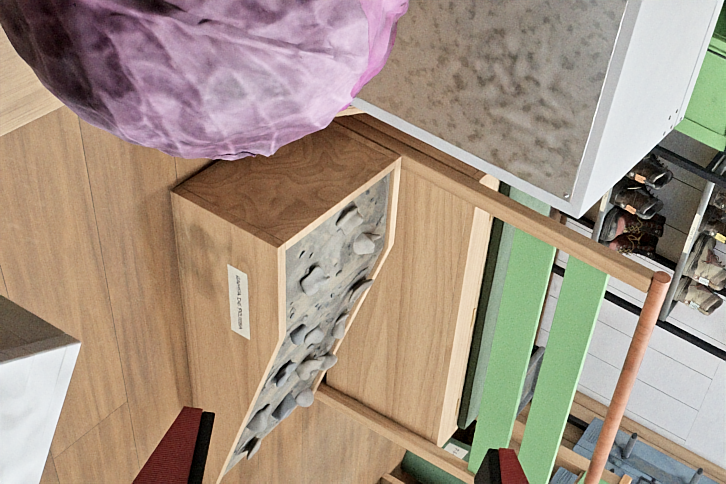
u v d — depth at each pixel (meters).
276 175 2.040
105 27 0.349
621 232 4.096
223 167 2.016
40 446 0.818
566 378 2.408
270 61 0.374
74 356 0.806
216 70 0.365
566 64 1.375
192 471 0.147
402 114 1.527
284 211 1.969
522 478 0.174
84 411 2.002
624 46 1.328
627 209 3.881
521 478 0.173
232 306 2.064
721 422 4.884
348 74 0.409
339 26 0.390
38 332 0.792
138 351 2.076
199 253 2.007
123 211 1.835
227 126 0.389
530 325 2.354
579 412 5.085
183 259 2.043
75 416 1.982
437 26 1.426
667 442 5.091
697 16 1.596
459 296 2.438
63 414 1.945
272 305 2.004
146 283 1.996
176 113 0.378
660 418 5.052
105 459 2.145
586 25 1.334
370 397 2.843
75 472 2.067
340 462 3.435
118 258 1.883
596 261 2.133
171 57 0.357
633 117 1.518
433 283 2.451
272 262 1.923
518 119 1.450
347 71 0.406
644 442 5.052
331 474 3.409
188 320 2.167
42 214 1.655
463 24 1.407
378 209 2.233
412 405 2.780
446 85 1.469
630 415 5.134
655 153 3.626
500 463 0.175
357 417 2.862
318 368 2.648
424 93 1.492
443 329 2.535
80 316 1.859
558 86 1.397
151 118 0.379
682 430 5.034
